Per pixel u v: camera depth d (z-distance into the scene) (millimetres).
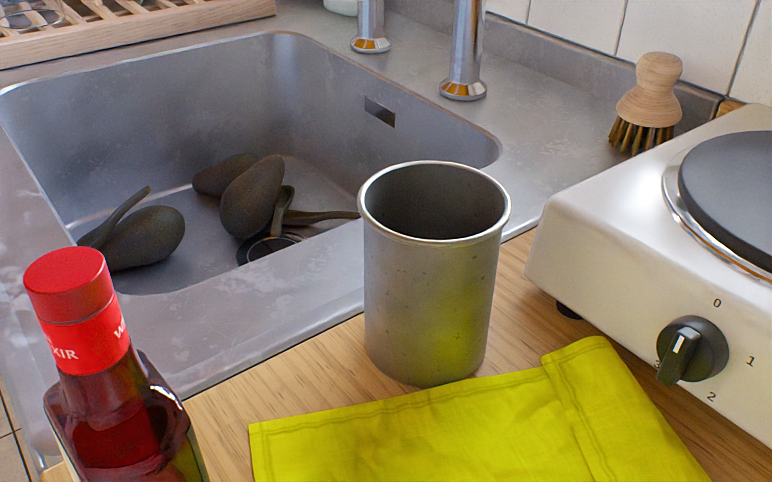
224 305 422
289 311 418
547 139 619
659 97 569
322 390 365
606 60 680
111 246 711
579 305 396
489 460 327
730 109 591
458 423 346
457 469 322
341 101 824
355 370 377
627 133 589
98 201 822
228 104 876
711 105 604
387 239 317
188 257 760
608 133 631
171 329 404
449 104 681
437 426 344
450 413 351
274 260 462
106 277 172
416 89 712
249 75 877
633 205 394
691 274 342
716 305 330
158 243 713
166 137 842
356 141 823
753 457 333
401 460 327
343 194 876
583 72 707
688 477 309
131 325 406
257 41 864
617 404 343
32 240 477
